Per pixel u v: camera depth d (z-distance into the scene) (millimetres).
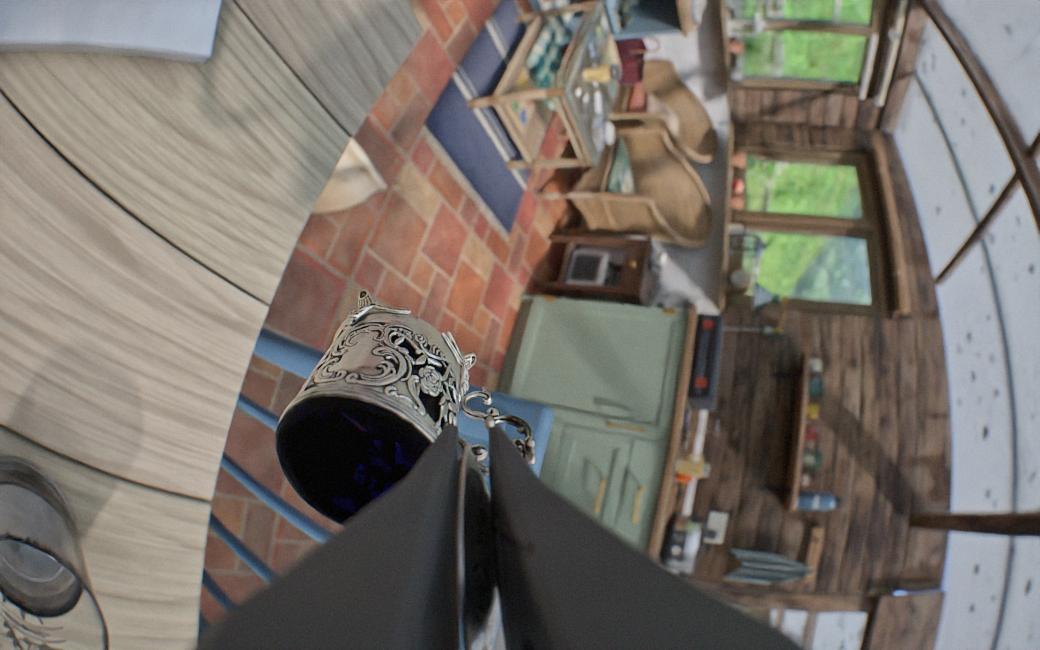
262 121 214
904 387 1702
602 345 1832
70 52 74
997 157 1172
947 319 1698
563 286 2173
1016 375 1031
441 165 1462
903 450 1568
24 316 67
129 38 104
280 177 234
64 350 92
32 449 59
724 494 1792
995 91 1067
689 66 2495
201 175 177
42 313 79
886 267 2019
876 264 2071
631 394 1692
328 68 257
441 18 1339
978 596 853
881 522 1454
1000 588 736
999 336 1191
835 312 2037
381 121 1162
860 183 2334
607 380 1751
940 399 1593
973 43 1179
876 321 1906
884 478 1547
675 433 1536
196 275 180
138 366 139
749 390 1988
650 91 2682
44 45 53
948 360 1649
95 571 75
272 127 222
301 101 241
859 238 2201
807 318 2051
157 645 93
